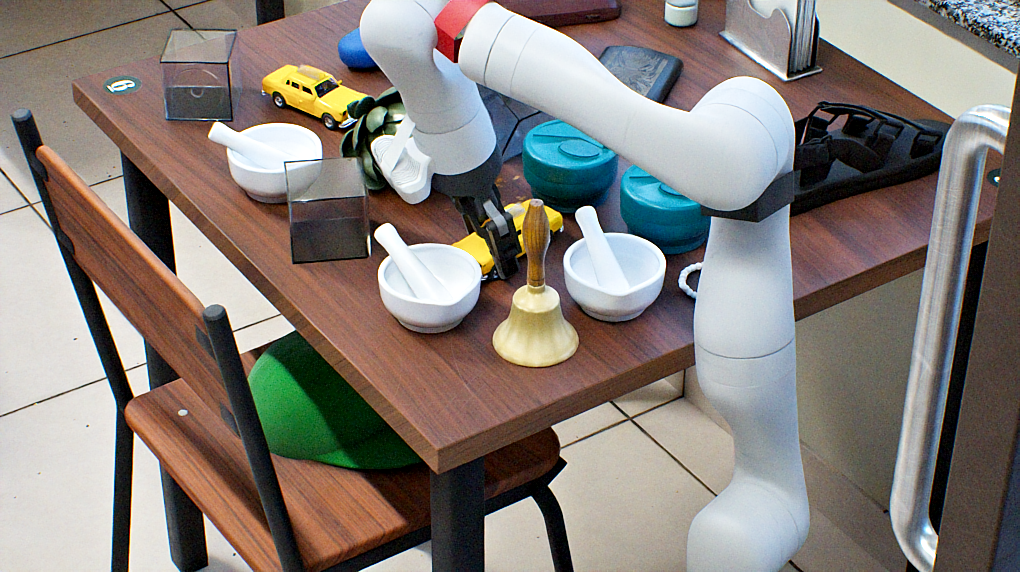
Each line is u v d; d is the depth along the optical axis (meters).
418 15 1.779
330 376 2.220
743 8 2.397
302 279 2.027
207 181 2.175
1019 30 2.218
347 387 2.223
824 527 2.841
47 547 2.795
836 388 2.749
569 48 1.756
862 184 2.155
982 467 1.089
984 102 2.321
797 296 2.010
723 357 1.817
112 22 4.049
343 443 2.242
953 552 1.135
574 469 2.939
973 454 1.092
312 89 2.262
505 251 1.970
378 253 2.066
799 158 2.086
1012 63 2.262
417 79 1.821
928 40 2.367
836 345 2.717
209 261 3.365
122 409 2.372
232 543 2.152
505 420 1.847
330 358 1.955
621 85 1.730
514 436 1.863
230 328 1.841
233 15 4.077
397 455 2.232
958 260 1.102
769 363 1.817
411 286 1.953
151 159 2.211
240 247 2.073
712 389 1.844
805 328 2.765
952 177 1.073
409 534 2.186
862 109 2.151
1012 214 1.005
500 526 2.837
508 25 1.768
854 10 2.463
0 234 3.426
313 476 2.231
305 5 3.805
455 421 1.845
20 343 3.176
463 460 1.839
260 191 2.117
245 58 2.398
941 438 2.385
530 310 1.899
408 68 1.805
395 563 2.774
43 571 2.756
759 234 1.796
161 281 1.916
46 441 2.981
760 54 2.394
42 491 2.890
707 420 3.033
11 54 3.938
